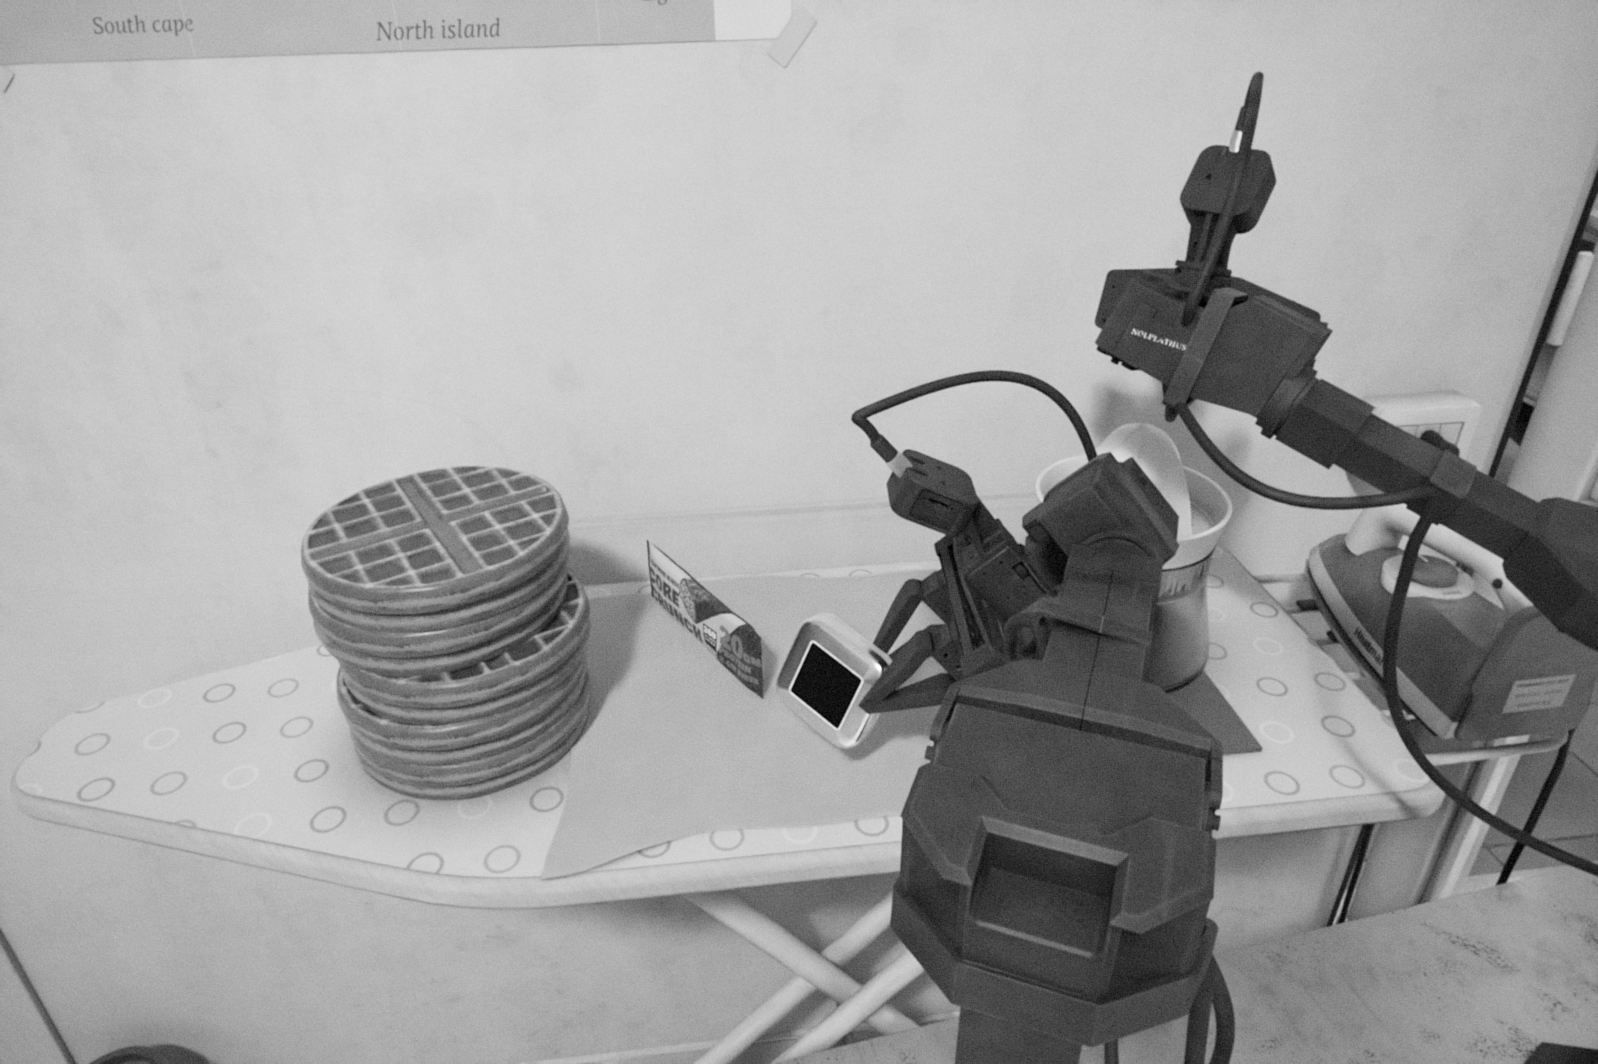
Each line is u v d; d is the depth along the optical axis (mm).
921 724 811
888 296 932
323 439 933
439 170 836
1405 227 960
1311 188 931
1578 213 1007
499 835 716
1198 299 602
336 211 841
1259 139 904
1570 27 889
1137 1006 329
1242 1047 750
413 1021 1323
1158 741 387
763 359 947
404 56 793
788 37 818
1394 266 978
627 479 989
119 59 771
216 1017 1276
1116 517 544
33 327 857
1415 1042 752
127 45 767
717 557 1043
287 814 734
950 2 821
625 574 1040
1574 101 922
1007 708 405
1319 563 986
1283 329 586
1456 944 824
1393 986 792
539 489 758
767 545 1044
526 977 1309
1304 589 1155
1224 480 1072
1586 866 615
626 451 975
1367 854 1811
